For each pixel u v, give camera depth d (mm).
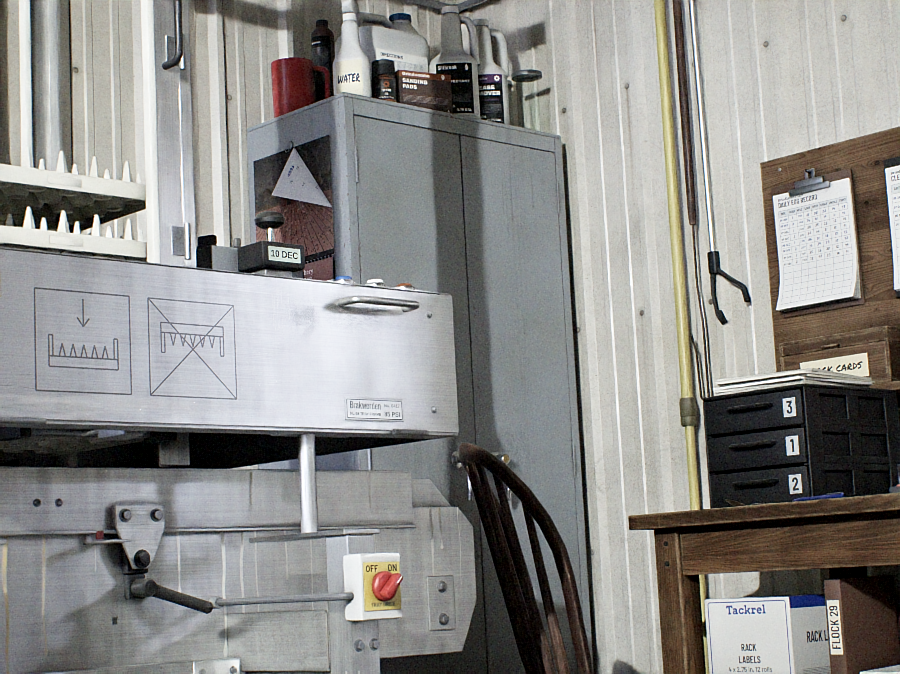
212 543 2294
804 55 4199
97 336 2003
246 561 2327
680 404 4323
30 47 2627
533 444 4469
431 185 4351
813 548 3231
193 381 2085
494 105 4645
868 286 3987
